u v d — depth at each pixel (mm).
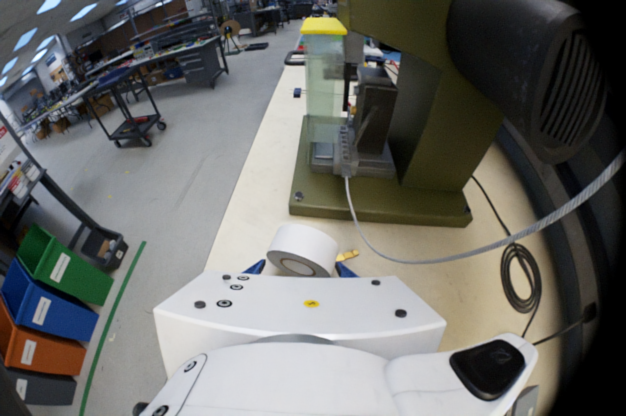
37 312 597
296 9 8558
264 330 73
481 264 205
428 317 64
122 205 1698
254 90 2783
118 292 1155
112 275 1245
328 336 67
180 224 1470
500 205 251
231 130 2167
